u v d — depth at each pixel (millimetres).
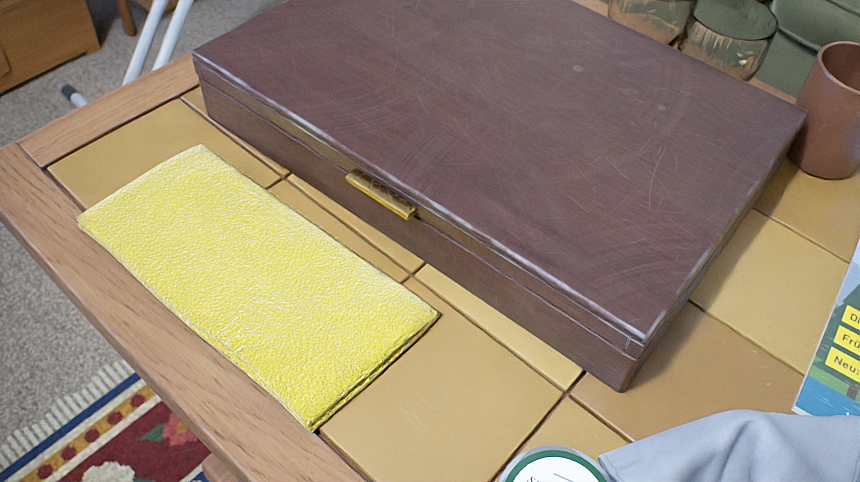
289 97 551
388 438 451
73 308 1083
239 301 494
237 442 439
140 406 985
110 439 949
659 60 633
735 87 617
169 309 495
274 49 588
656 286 463
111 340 496
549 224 490
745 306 549
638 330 439
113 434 954
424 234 522
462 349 499
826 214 626
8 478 896
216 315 484
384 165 512
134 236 521
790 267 580
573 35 646
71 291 500
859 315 546
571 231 488
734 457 440
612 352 464
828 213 627
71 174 570
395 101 560
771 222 612
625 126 568
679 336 525
